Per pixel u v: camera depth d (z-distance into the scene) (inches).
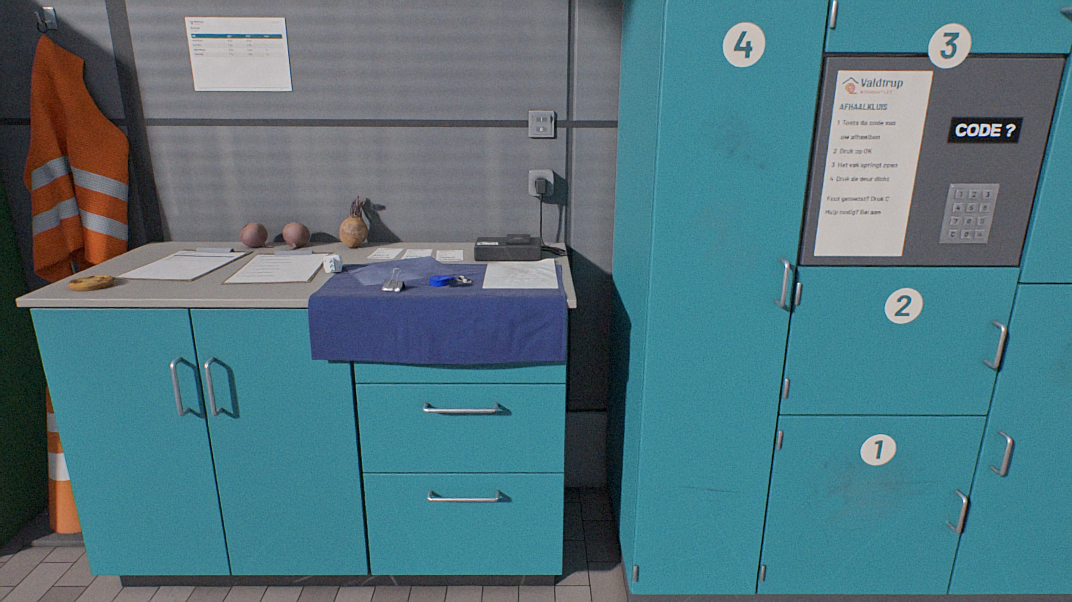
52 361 67.56
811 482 68.75
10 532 87.69
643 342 65.04
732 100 57.43
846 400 65.99
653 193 60.57
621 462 80.58
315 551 74.57
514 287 69.20
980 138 58.48
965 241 61.17
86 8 80.31
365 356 66.28
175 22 80.85
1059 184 59.73
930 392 65.76
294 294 66.88
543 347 66.08
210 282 70.74
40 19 78.75
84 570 82.20
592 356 94.23
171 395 68.77
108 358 67.51
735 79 56.92
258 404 69.15
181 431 70.01
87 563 83.40
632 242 72.23
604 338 93.43
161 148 85.27
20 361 89.14
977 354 64.58
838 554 71.39
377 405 69.28
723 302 62.86
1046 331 63.92
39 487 92.64
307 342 67.15
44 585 79.73
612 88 83.49
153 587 79.50
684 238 61.02
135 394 68.71
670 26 55.65
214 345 67.17
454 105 83.96
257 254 81.80
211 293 67.07
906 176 59.48
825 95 57.38
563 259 80.65
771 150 58.69
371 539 74.16
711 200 59.99
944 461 68.07
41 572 81.83
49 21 80.22
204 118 84.21
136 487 71.97
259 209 87.69
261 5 80.35
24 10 80.33
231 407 69.23
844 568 71.93
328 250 84.41
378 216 88.08
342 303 65.24
